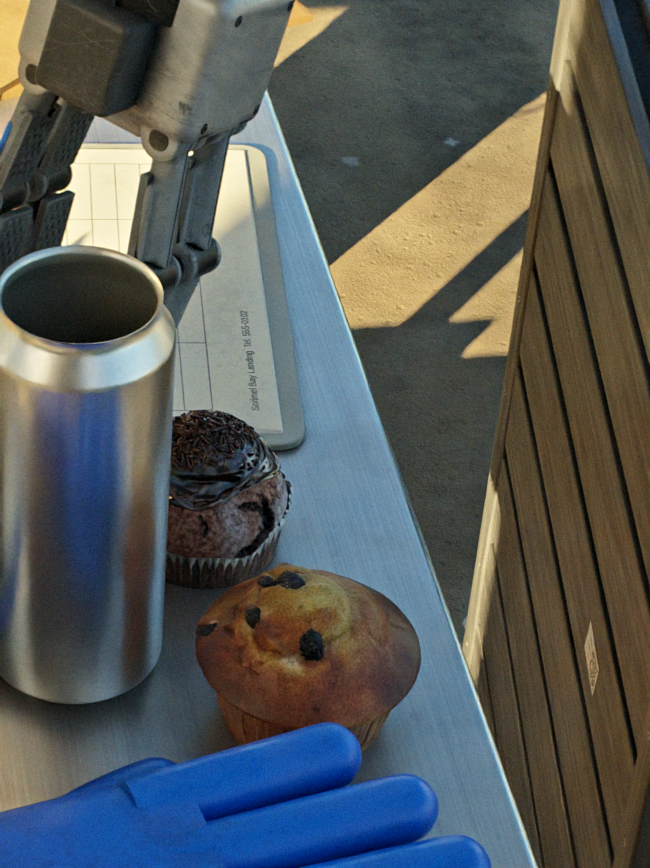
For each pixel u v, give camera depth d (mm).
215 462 961
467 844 815
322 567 995
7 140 929
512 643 1654
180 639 958
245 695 885
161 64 884
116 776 857
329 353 1104
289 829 814
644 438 1270
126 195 1179
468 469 2438
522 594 1620
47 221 970
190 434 966
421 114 2937
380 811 823
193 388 1069
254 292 1126
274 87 2960
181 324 1104
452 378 2549
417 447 2459
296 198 1197
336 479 1038
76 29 871
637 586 1279
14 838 802
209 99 886
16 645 906
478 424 2494
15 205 951
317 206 2772
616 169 1353
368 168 2839
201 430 964
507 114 2951
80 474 848
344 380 1090
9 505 866
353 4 3128
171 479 963
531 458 1599
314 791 841
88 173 1191
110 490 856
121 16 869
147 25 873
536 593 1569
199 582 978
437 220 2768
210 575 975
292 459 1046
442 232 2750
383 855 809
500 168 2859
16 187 948
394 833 826
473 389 2537
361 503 1027
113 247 1145
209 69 878
